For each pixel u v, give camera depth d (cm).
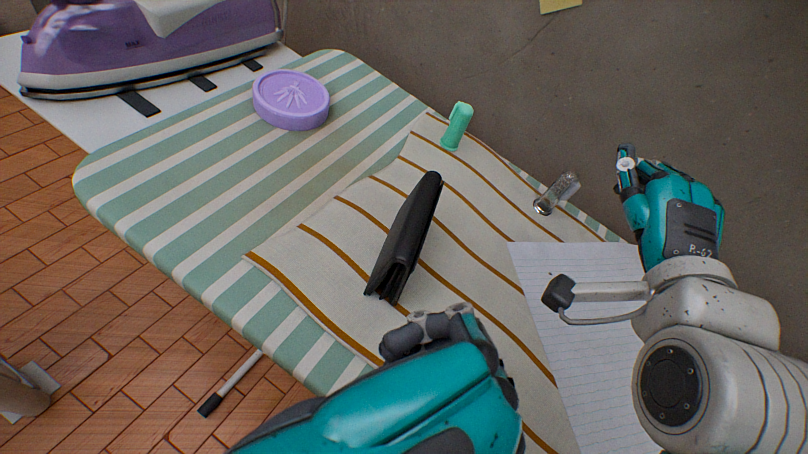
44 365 88.7
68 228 107.3
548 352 33.3
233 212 31.6
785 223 42.3
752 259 46.5
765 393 14.4
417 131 44.8
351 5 53.5
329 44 59.9
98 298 99.9
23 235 102.7
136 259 108.5
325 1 55.4
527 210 43.2
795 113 36.1
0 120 119.0
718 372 14.8
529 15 42.6
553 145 50.7
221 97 38.5
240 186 33.2
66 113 34.6
